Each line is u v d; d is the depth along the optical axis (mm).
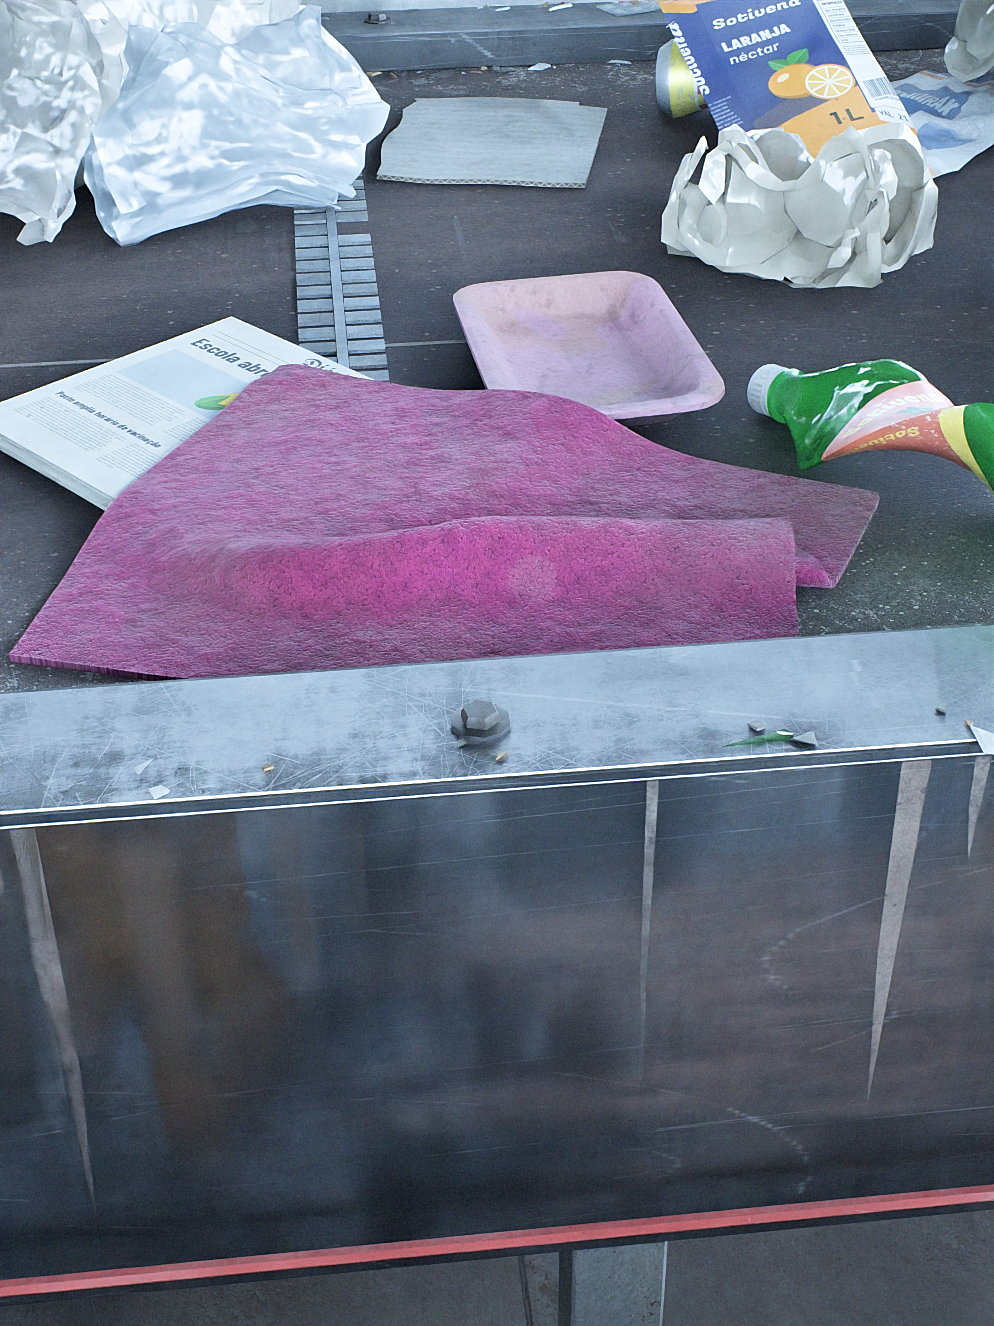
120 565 929
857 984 824
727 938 798
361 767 739
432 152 1470
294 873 749
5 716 772
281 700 779
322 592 887
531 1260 1377
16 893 739
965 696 777
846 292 1235
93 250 1313
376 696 781
